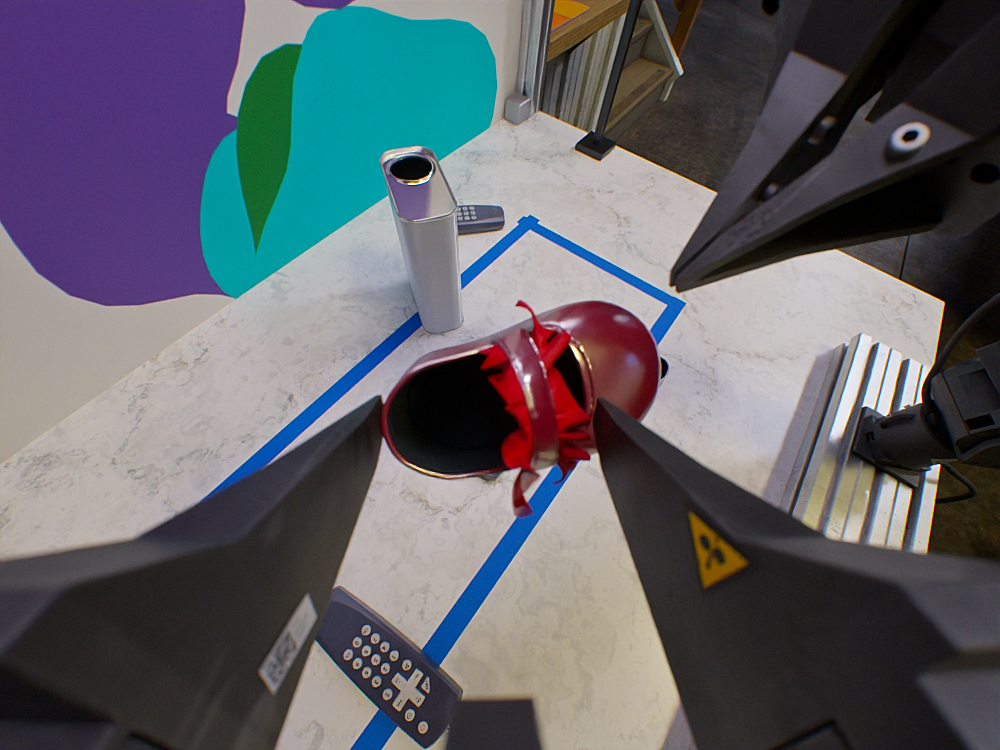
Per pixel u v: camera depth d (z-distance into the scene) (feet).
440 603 1.111
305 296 1.614
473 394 0.461
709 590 0.201
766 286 1.800
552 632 1.092
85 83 0.907
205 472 1.247
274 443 1.306
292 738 0.950
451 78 1.834
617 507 0.309
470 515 1.233
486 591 1.132
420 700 0.945
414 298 1.627
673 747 0.984
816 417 1.433
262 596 0.194
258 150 1.322
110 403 1.340
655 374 0.429
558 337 0.349
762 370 1.568
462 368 0.455
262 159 1.350
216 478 1.240
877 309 1.773
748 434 1.426
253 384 1.407
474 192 2.001
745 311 1.716
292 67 1.256
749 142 0.301
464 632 1.080
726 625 0.191
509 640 1.077
